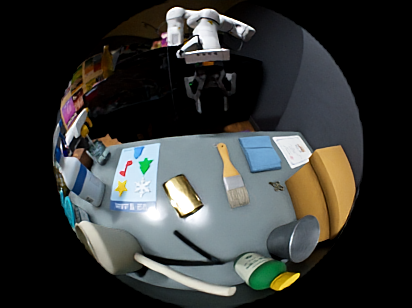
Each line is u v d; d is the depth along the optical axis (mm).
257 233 169
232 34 253
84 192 116
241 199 209
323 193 113
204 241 163
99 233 60
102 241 52
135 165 262
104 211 162
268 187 238
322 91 206
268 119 1207
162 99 450
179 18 214
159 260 123
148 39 3079
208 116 1716
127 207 186
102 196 181
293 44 381
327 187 103
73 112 693
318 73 180
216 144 321
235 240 163
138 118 486
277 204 208
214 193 230
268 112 1179
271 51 729
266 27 509
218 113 1820
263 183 245
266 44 732
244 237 166
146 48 675
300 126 397
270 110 1132
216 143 326
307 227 110
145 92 388
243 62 724
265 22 438
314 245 62
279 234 127
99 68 1048
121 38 1103
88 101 277
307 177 165
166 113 518
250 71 827
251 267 78
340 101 123
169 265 119
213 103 2074
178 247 150
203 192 231
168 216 191
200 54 152
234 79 227
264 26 521
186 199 204
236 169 271
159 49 251
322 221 91
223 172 265
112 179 226
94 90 257
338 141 183
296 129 428
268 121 1215
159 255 131
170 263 123
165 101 466
